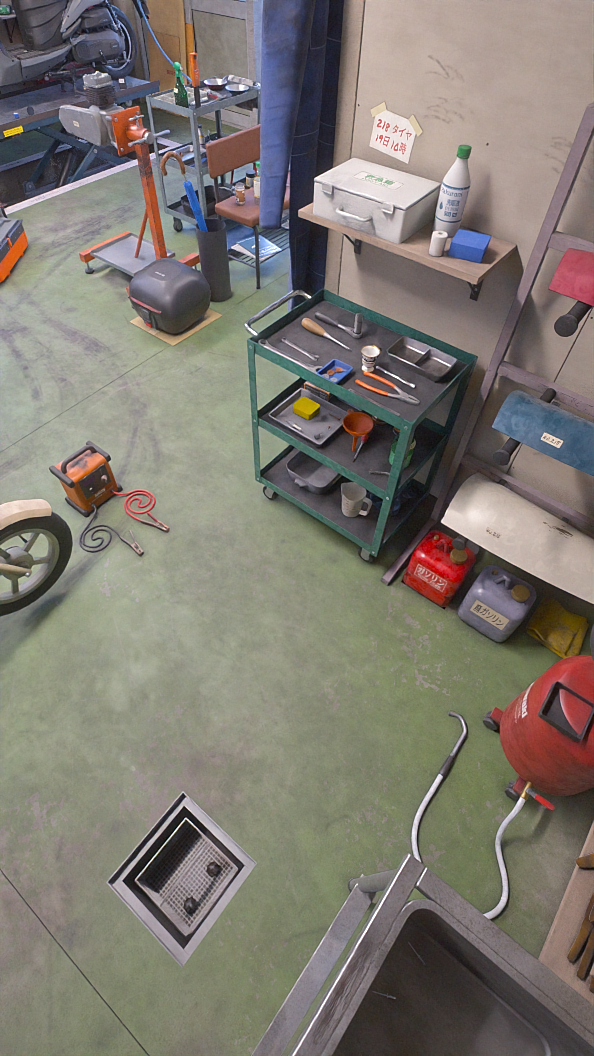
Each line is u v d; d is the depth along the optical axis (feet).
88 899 4.593
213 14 14.833
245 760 5.331
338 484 7.012
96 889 4.639
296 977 4.312
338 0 4.151
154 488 7.461
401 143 4.508
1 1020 4.086
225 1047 4.038
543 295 4.580
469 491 5.515
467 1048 2.699
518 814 5.090
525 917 4.592
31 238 11.819
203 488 7.484
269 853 4.847
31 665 5.864
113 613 6.277
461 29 3.733
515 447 4.389
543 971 2.333
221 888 4.963
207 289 9.424
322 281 6.234
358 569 6.739
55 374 8.926
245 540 6.964
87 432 8.103
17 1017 4.101
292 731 5.516
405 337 5.406
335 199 4.468
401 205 4.173
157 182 13.824
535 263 4.239
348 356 5.333
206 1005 4.188
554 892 4.708
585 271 3.420
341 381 5.090
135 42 13.661
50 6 11.763
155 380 8.890
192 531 7.029
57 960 4.329
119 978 4.273
